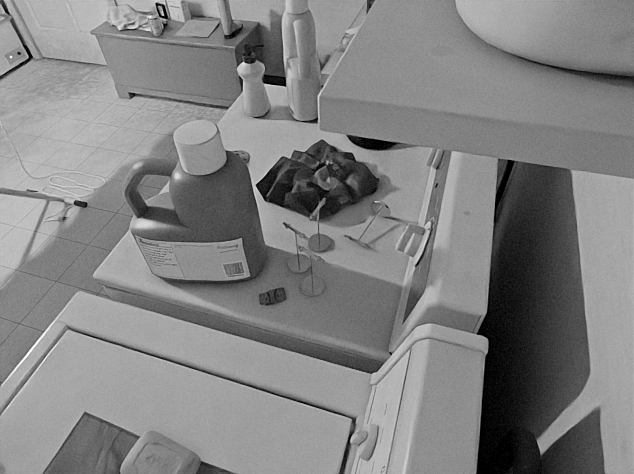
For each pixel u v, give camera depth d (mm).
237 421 611
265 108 1122
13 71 3386
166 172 642
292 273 788
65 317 745
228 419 614
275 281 778
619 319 485
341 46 1330
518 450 535
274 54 2839
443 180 753
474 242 608
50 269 2014
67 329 734
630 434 415
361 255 809
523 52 197
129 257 830
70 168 2522
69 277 1978
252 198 692
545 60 194
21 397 648
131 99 3018
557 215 804
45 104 3024
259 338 772
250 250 725
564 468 543
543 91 186
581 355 566
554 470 572
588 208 654
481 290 554
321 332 705
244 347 693
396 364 559
